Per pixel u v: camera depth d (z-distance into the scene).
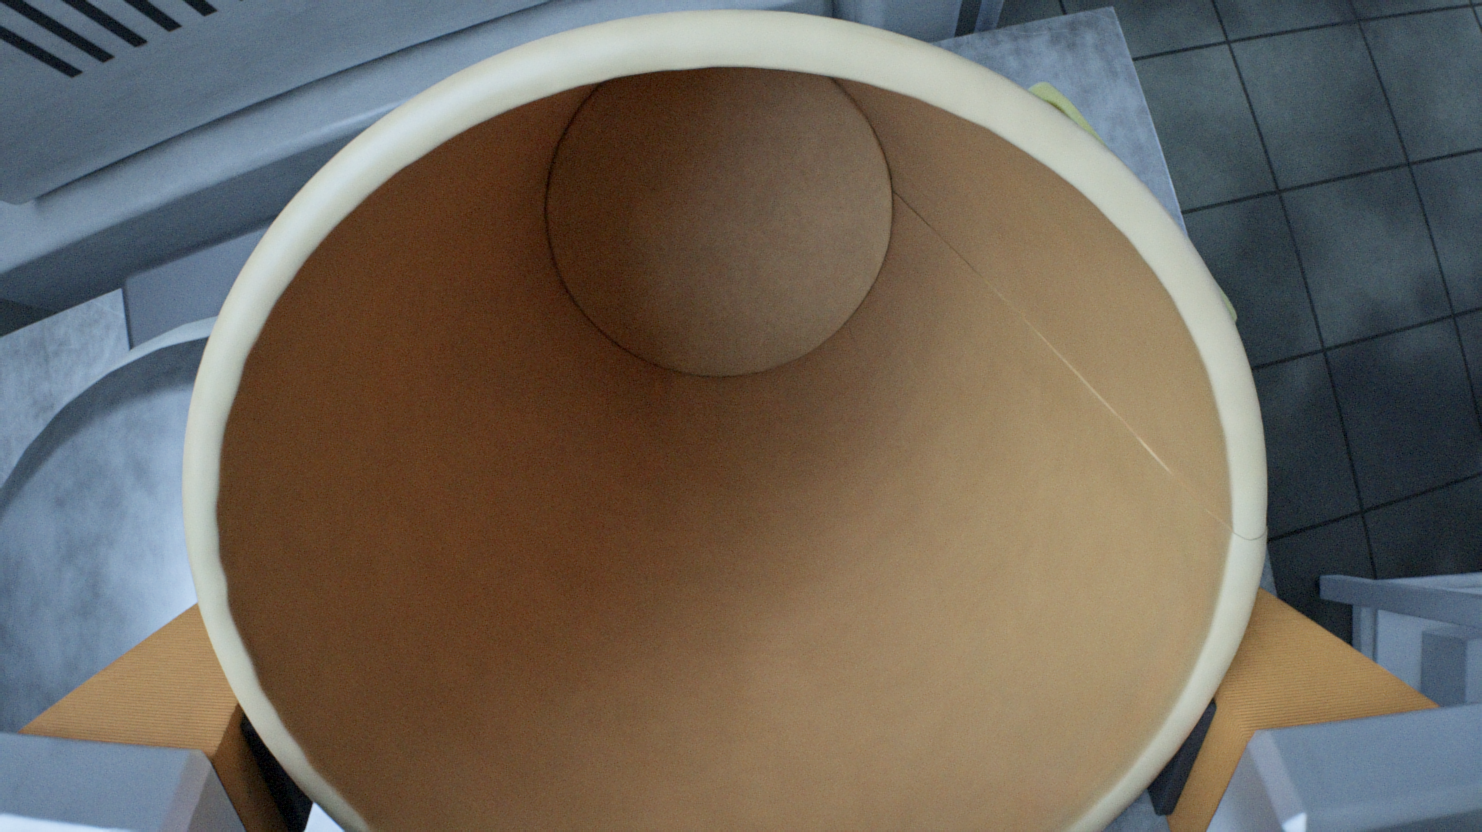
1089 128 0.289
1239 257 1.231
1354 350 1.214
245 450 0.083
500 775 0.113
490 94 0.067
